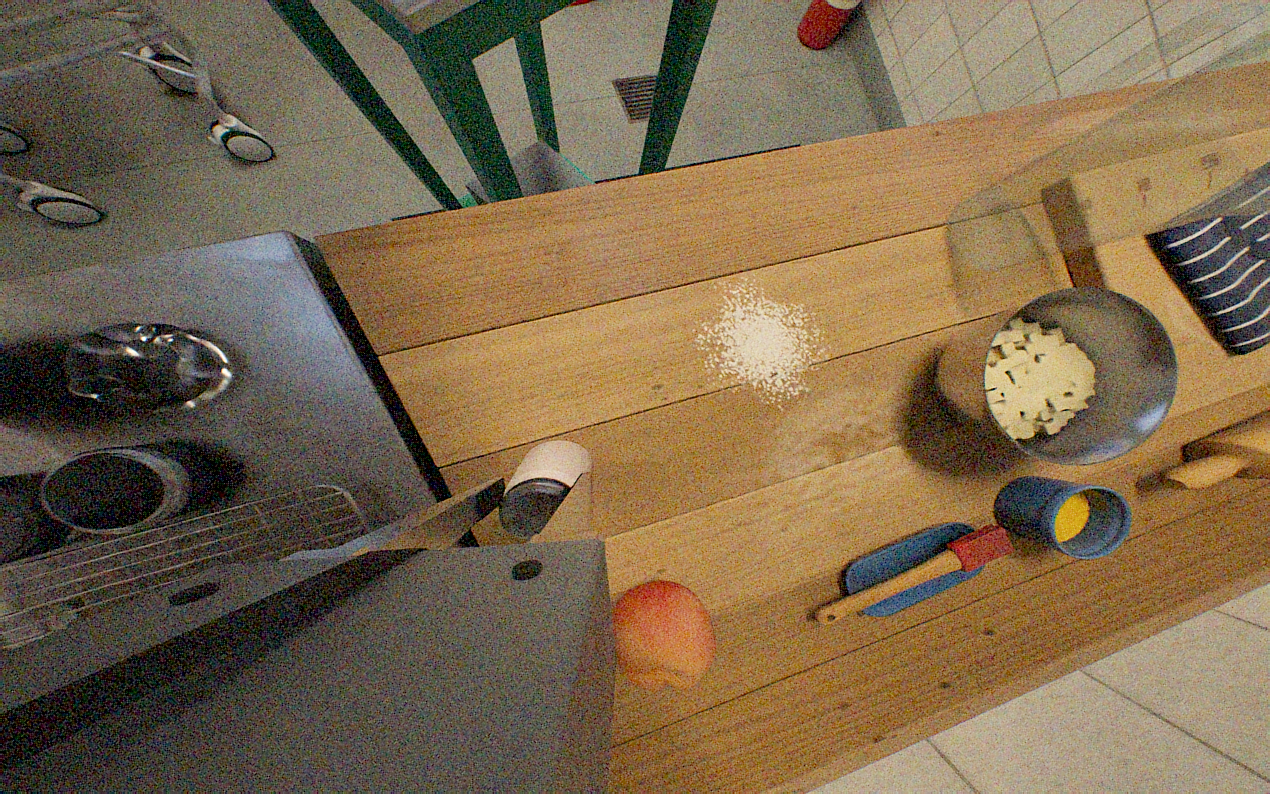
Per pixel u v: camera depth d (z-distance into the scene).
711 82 1.193
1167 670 0.255
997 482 0.336
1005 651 0.283
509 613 0.056
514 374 0.269
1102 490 0.304
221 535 0.231
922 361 0.320
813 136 1.252
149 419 0.236
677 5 0.399
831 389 0.307
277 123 1.014
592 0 1.125
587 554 0.075
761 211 0.293
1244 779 0.196
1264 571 0.294
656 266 0.282
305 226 1.032
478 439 0.266
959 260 0.322
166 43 0.880
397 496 0.260
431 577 0.069
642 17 1.153
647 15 1.155
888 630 0.324
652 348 0.283
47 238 0.946
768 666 0.307
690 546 0.293
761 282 0.295
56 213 0.893
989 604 0.328
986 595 0.338
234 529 0.245
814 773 0.238
